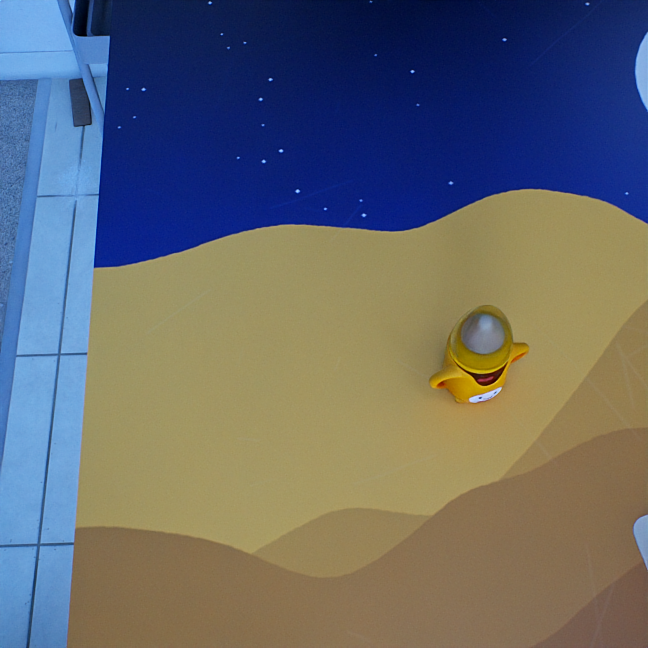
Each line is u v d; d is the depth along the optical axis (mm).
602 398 1113
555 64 1338
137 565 1034
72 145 2444
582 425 1099
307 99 1316
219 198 1245
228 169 1265
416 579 1024
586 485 1067
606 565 1028
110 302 1178
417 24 1374
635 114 1297
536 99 1311
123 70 1343
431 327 1157
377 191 1246
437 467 1079
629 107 1302
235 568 1031
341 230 1221
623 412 1105
